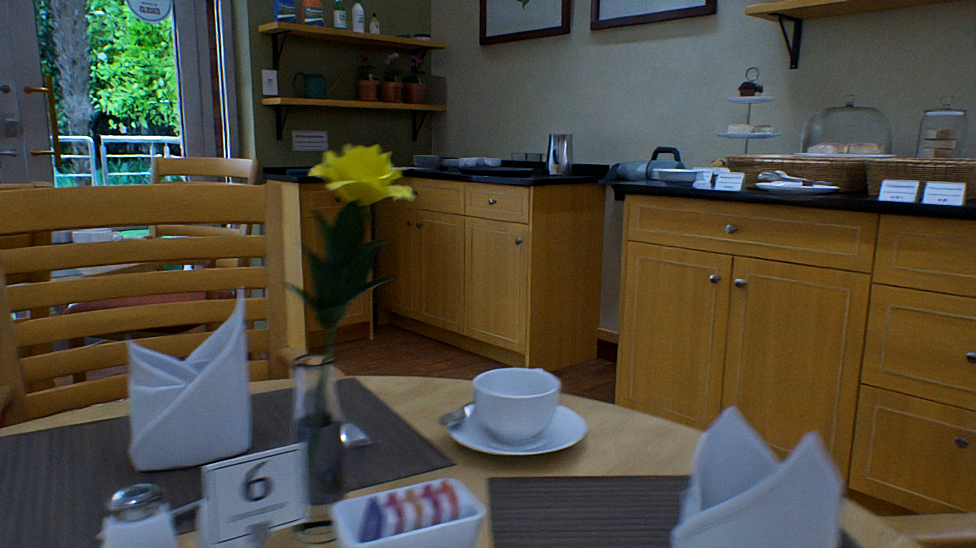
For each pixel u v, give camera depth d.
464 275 3.347
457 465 0.707
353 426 0.774
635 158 3.126
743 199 2.028
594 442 0.764
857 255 1.847
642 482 0.674
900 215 1.762
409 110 3.949
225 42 3.473
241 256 1.274
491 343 3.259
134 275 1.206
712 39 2.787
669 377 2.334
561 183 3.027
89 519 0.600
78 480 0.667
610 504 0.633
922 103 2.280
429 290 3.564
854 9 2.320
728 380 2.174
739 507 0.399
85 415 0.823
